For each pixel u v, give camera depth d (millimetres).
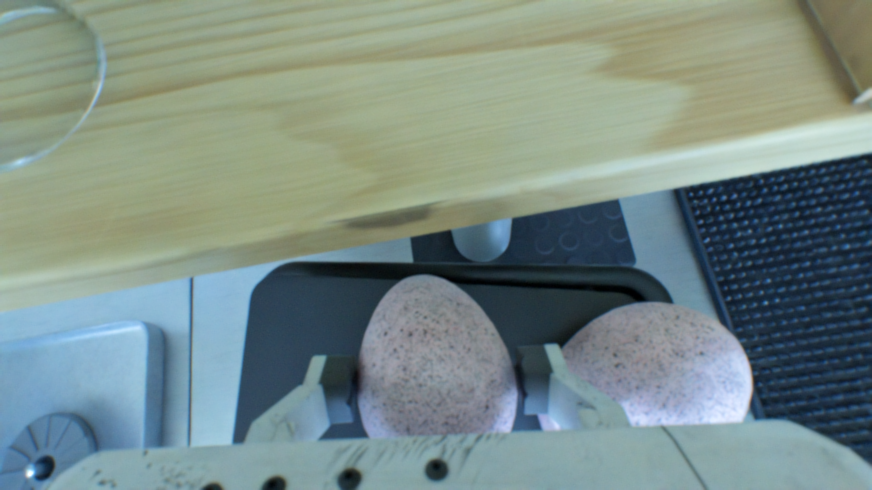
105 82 171
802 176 537
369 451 121
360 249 588
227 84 164
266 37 168
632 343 167
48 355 593
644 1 151
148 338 555
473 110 147
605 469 112
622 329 173
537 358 163
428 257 570
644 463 113
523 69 150
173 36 174
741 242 517
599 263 540
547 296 223
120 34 178
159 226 150
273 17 170
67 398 572
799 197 532
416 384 153
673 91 140
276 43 166
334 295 220
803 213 523
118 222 152
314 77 160
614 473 111
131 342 584
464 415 151
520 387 172
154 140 160
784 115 134
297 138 153
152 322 595
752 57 140
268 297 219
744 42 142
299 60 163
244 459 121
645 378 159
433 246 573
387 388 157
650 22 149
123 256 148
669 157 136
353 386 172
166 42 173
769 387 478
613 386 163
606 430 123
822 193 530
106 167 159
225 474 118
